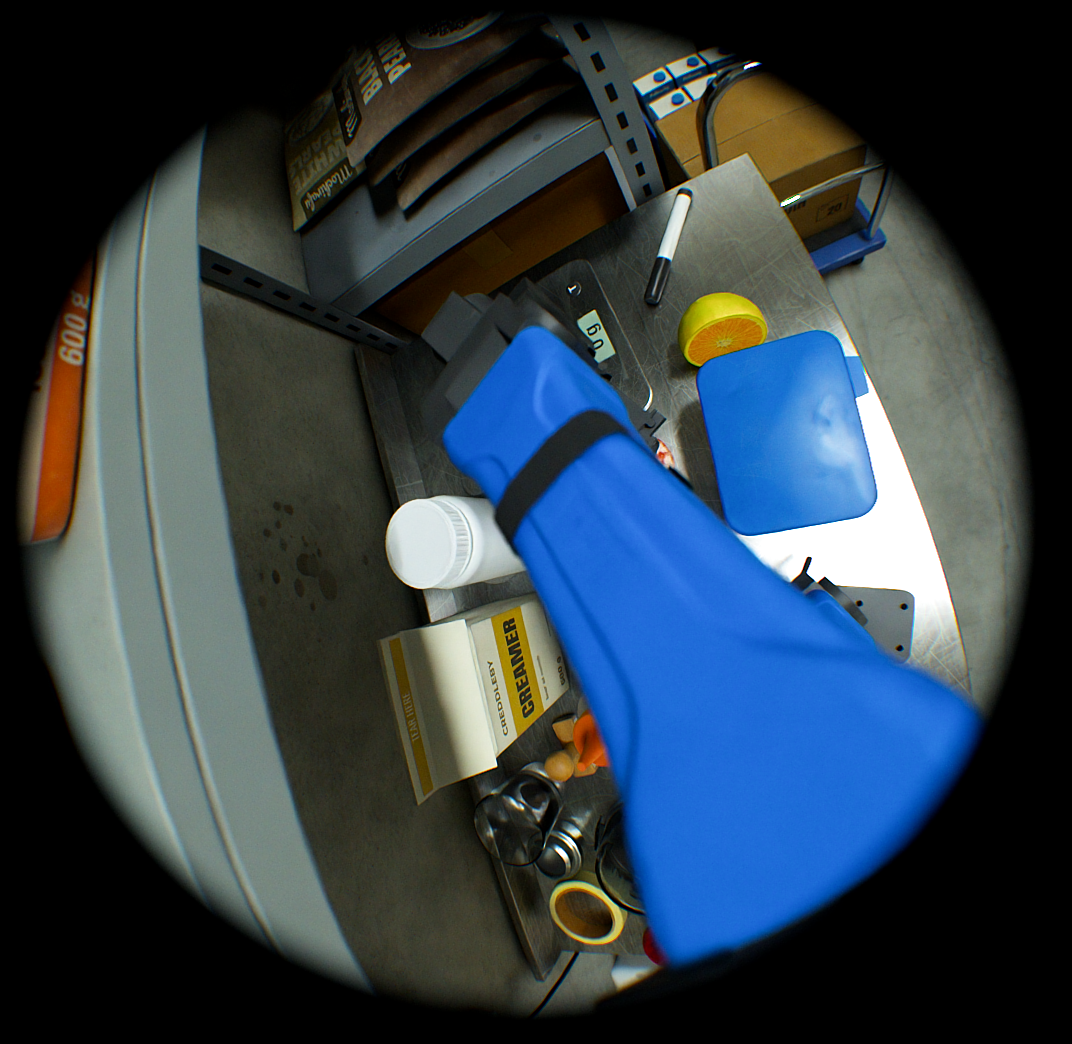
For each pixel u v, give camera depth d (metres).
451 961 0.409
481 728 0.363
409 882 0.413
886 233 1.026
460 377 0.195
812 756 0.059
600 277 0.515
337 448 0.540
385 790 0.434
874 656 0.062
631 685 0.084
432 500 0.306
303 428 0.502
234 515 0.395
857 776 0.054
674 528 0.092
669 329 0.480
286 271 0.552
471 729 0.360
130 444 0.102
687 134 0.828
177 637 0.099
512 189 0.446
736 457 0.372
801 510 0.349
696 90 0.898
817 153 0.717
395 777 0.451
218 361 0.426
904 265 1.011
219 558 0.115
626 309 0.501
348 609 0.476
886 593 0.379
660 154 1.107
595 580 0.100
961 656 0.355
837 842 0.052
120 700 0.116
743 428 0.369
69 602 0.140
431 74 0.335
